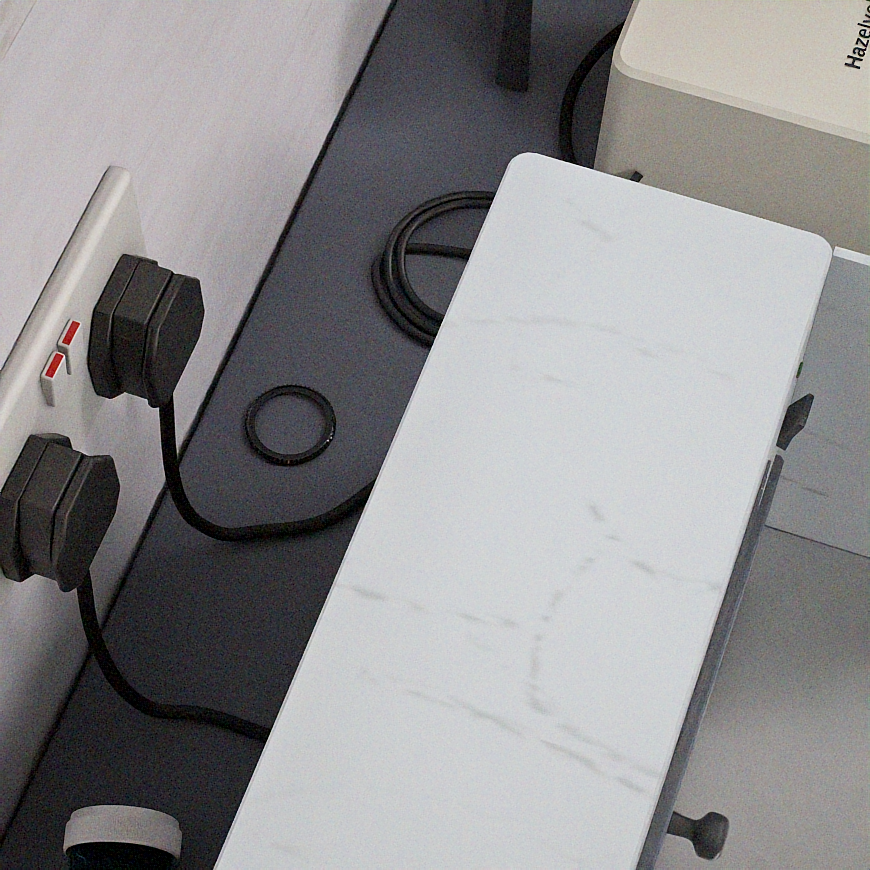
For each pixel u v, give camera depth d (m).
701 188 1.028
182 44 0.838
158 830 0.868
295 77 1.001
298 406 1.006
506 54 1.067
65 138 0.752
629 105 0.997
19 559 0.782
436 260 1.044
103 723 0.932
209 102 0.891
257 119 0.963
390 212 1.057
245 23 0.906
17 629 0.859
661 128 1.002
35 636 0.883
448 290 1.036
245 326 1.027
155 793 0.917
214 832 0.909
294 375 1.014
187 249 0.922
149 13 0.794
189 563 0.968
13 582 0.807
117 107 0.791
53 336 0.769
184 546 0.972
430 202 1.054
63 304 0.771
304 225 1.054
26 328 0.765
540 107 1.087
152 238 0.874
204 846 0.906
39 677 0.904
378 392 1.009
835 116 0.967
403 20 1.113
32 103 0.715
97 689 0.939
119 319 0.799
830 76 0.977
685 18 0.993
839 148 0.972
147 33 0.798
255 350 1.020
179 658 0.946
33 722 0.914
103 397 0.842
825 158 0.981
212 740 0.928
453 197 1.056
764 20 0.992
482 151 1.074
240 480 0.987
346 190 1.063
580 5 1.118
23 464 0.769
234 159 0.948
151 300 0.801
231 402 1.007
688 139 1.002
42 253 0.764
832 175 0.989
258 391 1.010
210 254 0.956
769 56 0.983
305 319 1.028
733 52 0.984
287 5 0.955
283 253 1.046
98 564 0.935
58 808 0.914
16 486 0.765
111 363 0.815
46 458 0.770
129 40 0.783
